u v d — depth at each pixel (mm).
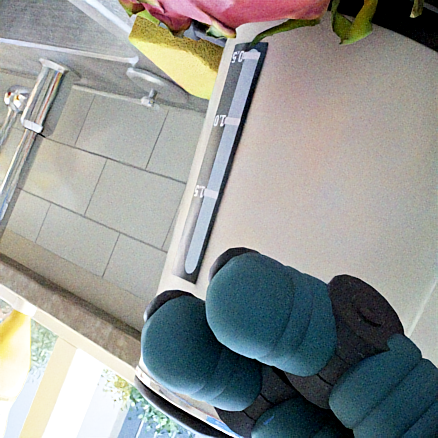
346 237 302
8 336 918
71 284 858
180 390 110
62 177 919
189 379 108
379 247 305
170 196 786
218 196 323
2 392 920
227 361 110
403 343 104
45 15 801
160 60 508
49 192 927
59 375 974
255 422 117
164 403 322
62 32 771
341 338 101
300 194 304
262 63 322
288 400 113
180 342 107
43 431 961
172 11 273
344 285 107
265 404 115
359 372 101
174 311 110
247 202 313
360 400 100
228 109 333
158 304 113
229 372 110
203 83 519
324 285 106
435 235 320
